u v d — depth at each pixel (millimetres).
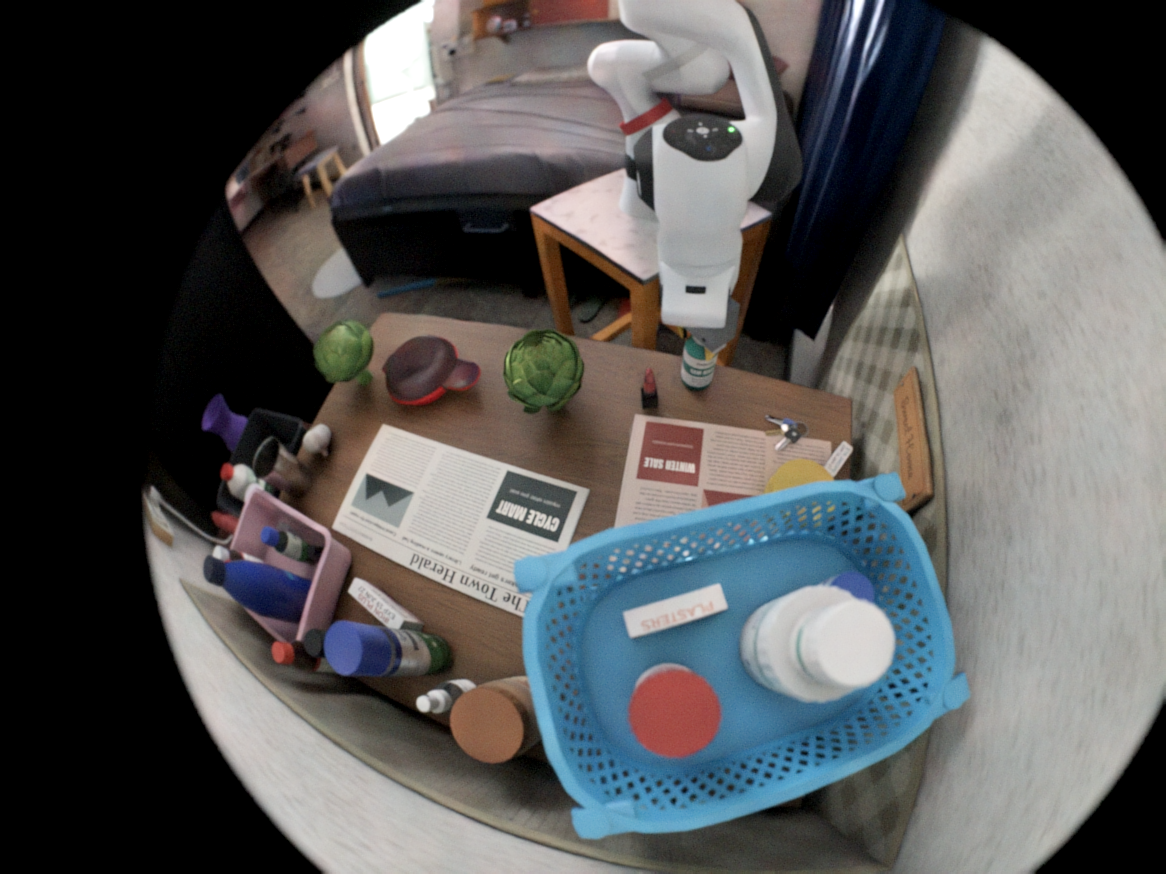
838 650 196
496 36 1312
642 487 571
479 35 1261
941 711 242
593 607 324
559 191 1165
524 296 1675
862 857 270
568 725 248
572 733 436
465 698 313
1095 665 151
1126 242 137
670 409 626
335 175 2148
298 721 241
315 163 1774
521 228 1326
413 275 1611
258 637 354
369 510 522
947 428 422
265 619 373
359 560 493
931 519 411
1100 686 139
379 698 432
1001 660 249
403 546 507
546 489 558
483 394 617
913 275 551
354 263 1541
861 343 757
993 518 312
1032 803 141
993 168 316
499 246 1418
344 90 1413
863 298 798
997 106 263
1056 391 248
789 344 1567
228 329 550
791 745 277
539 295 1695
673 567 342
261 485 601
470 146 1107
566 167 1087
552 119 1201
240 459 580
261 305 644
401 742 331
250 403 699
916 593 294
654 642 318
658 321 1658
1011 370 313
